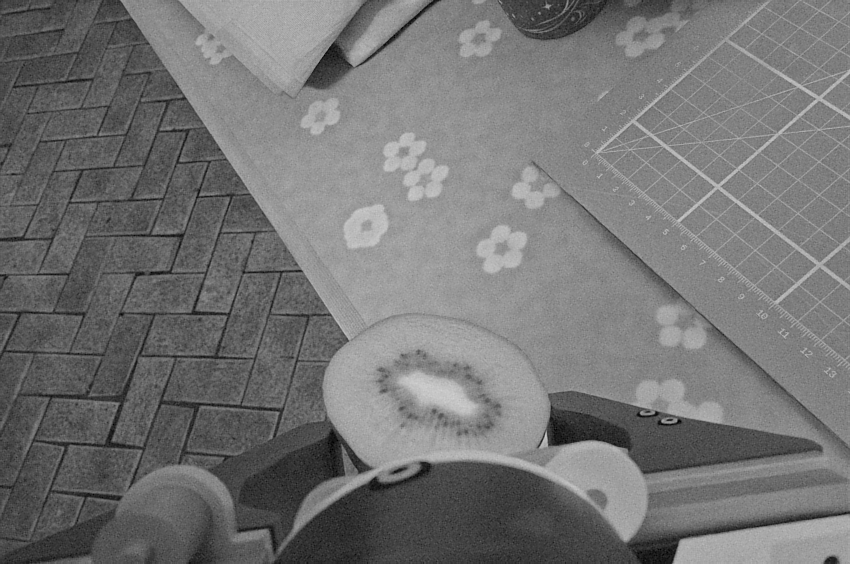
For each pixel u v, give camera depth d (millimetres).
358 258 319
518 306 284
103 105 1953
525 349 276
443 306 295
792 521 123
